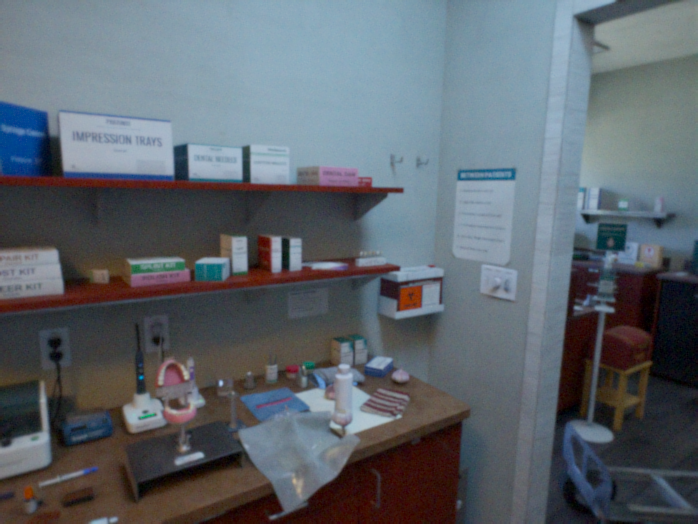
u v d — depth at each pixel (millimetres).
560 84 1475
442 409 1389
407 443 1300
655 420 3169
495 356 1785
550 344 1626
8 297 1018
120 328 1340
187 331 1453
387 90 1751
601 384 3760
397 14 1725
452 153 1890
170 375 1108
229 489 998
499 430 1796
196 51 1345
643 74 4289
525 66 1585
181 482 1019
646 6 1337
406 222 1904
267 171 1335
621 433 2985
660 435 2970
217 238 1463
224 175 1261
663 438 2934
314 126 1599
